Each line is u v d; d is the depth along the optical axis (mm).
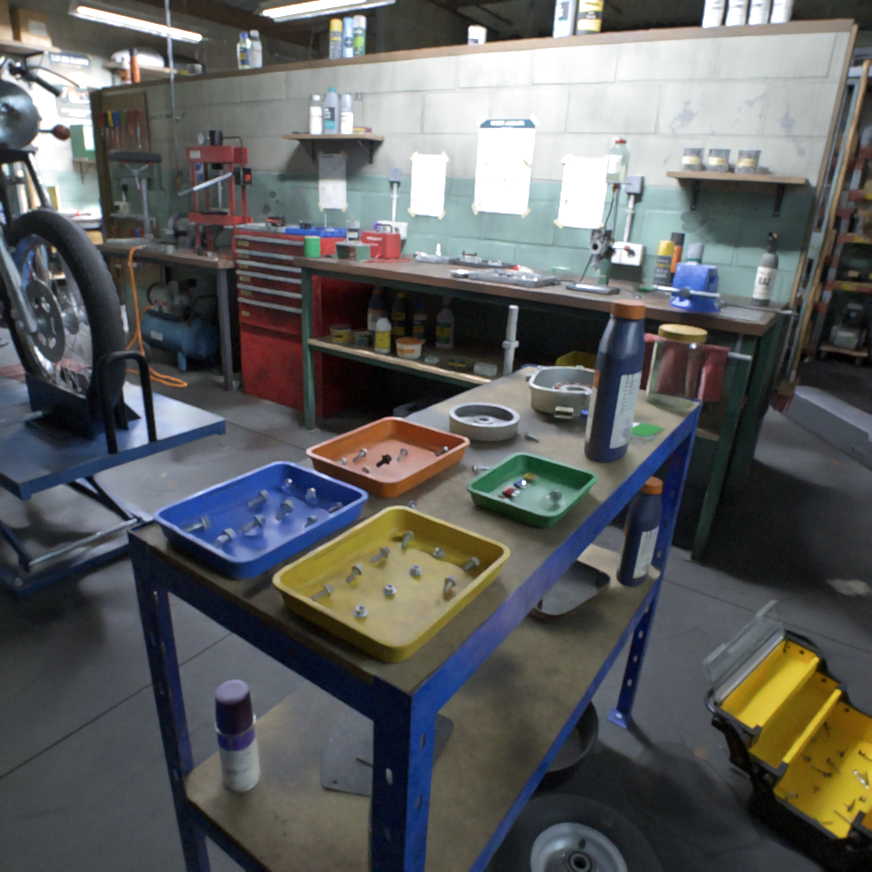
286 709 962
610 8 6093
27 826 1194
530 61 2724
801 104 2208
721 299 2367
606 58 2543
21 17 5053
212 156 3593
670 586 2114
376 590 602
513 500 796
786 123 2252
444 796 834
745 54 2261
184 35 5660
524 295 2329
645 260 2690
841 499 2832
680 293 1945
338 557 634
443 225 3217
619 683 1670
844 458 3324
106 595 1904
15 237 1701
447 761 888
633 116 2549
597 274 2828
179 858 1161
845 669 1752
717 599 2054
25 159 1768
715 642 1846
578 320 2942
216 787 826
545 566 671
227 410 3527
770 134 2291
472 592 580
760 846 1238
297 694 993
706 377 1984
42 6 5461
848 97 5204
